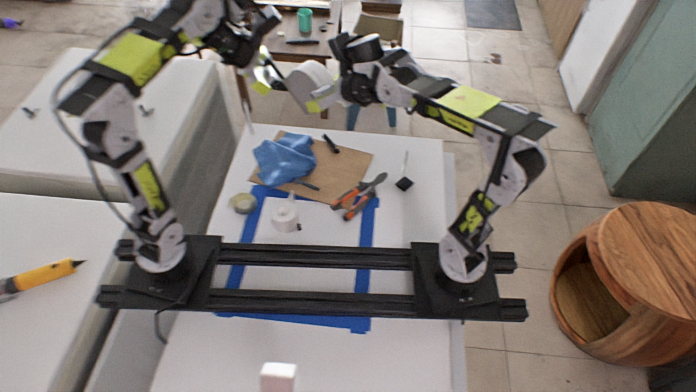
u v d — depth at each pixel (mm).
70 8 3352
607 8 2350
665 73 1921
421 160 1242
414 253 1002
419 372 886
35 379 907
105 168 1269
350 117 2506
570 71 2737
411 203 1148
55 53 2999
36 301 1011
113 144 645
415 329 940
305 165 1197
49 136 1344
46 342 954
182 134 1403
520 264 2055
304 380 872
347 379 875
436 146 1277
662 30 1967
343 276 1014
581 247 1939
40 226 1137
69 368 955
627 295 1453
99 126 641
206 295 930
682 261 1507
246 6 793
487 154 634
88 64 630
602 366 1774
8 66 2902
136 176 712
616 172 2238
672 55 1886
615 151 2263
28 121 1382
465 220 763
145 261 883
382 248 1016
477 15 3389
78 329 980
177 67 1565
